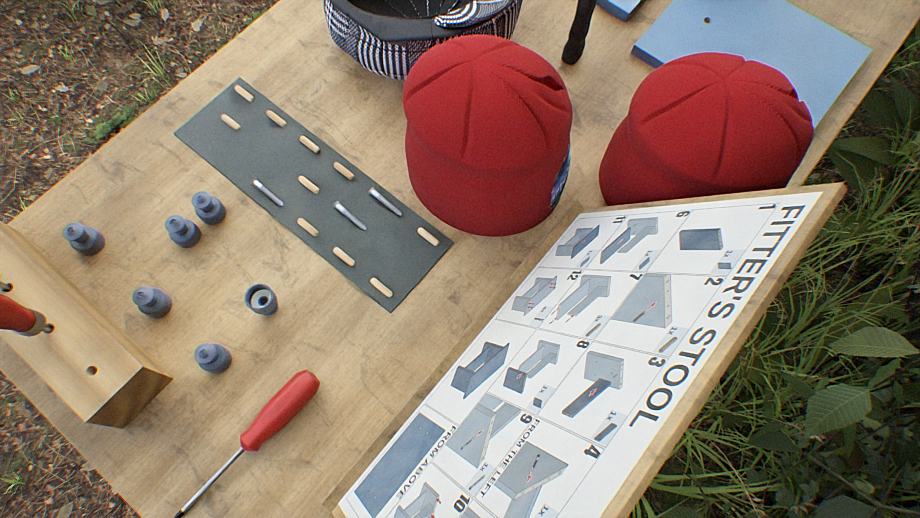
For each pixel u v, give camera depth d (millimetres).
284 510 619
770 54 809
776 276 416
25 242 695
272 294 656
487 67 579
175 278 707
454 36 717
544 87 586
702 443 1275
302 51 825
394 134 780
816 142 782
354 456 638
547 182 648
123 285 703
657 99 603
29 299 623
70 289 657
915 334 1245
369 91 803
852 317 1379
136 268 711
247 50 824
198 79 807
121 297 698
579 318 548
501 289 679
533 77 585
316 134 778
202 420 650
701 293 456
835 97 786
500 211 665
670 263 513
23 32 1768
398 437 618
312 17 846
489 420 526
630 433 400
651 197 660
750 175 588
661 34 819
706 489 1145
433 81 598
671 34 820
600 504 373
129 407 629
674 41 815
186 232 706
